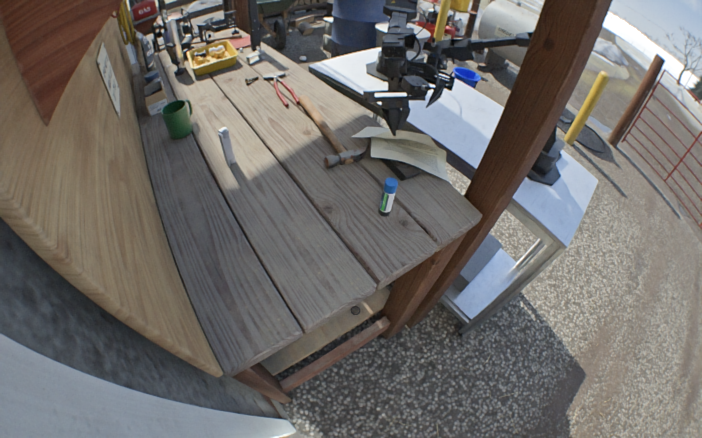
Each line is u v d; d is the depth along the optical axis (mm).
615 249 1746
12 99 92
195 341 399
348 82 1042
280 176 711
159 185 681
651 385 1150
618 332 1374
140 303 254
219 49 1108
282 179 705
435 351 1330
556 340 1361
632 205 2075
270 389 767
